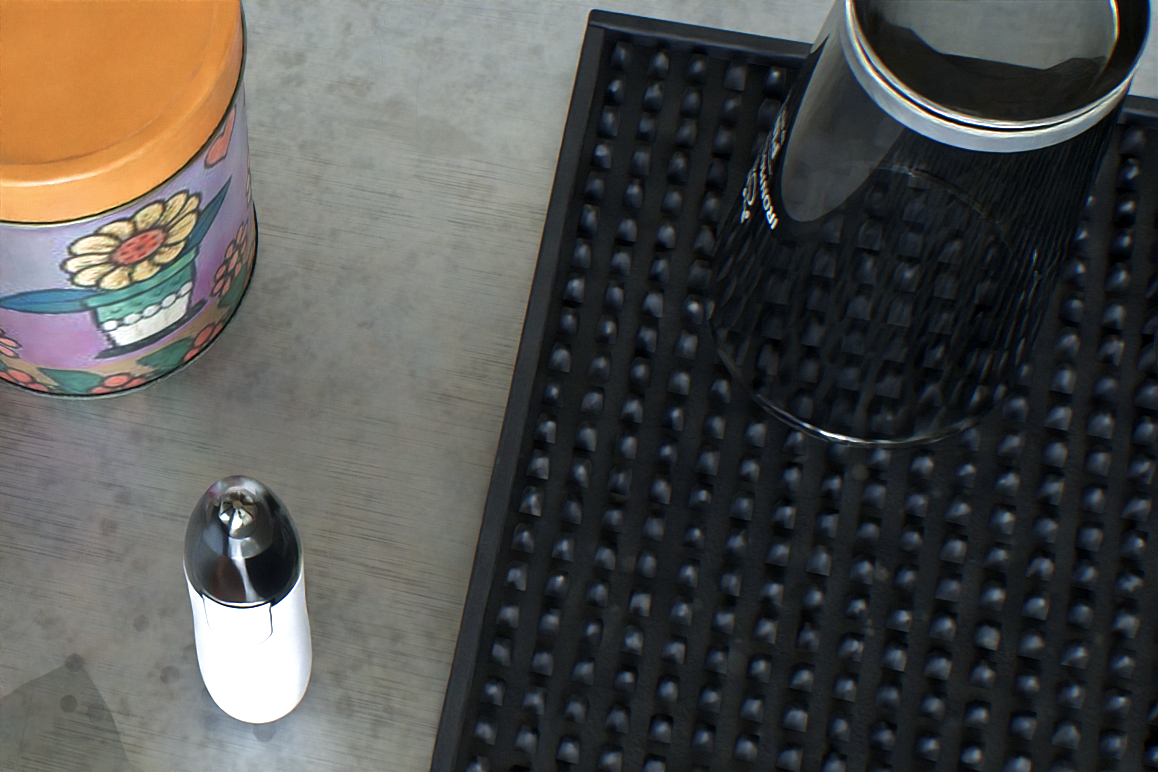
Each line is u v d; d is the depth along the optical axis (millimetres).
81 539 697
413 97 741
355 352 710
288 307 718
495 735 652
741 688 650
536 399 691
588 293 702
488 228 720
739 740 640
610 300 696
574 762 647
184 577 689
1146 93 711
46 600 691
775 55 717
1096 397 669
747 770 641
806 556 662
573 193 715
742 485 673
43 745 673
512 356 703
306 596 682
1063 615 647
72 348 683
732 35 720
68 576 693
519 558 672
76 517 700
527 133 731
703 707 648
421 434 697
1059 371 667
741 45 719
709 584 663
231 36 606
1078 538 652
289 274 723
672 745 646
